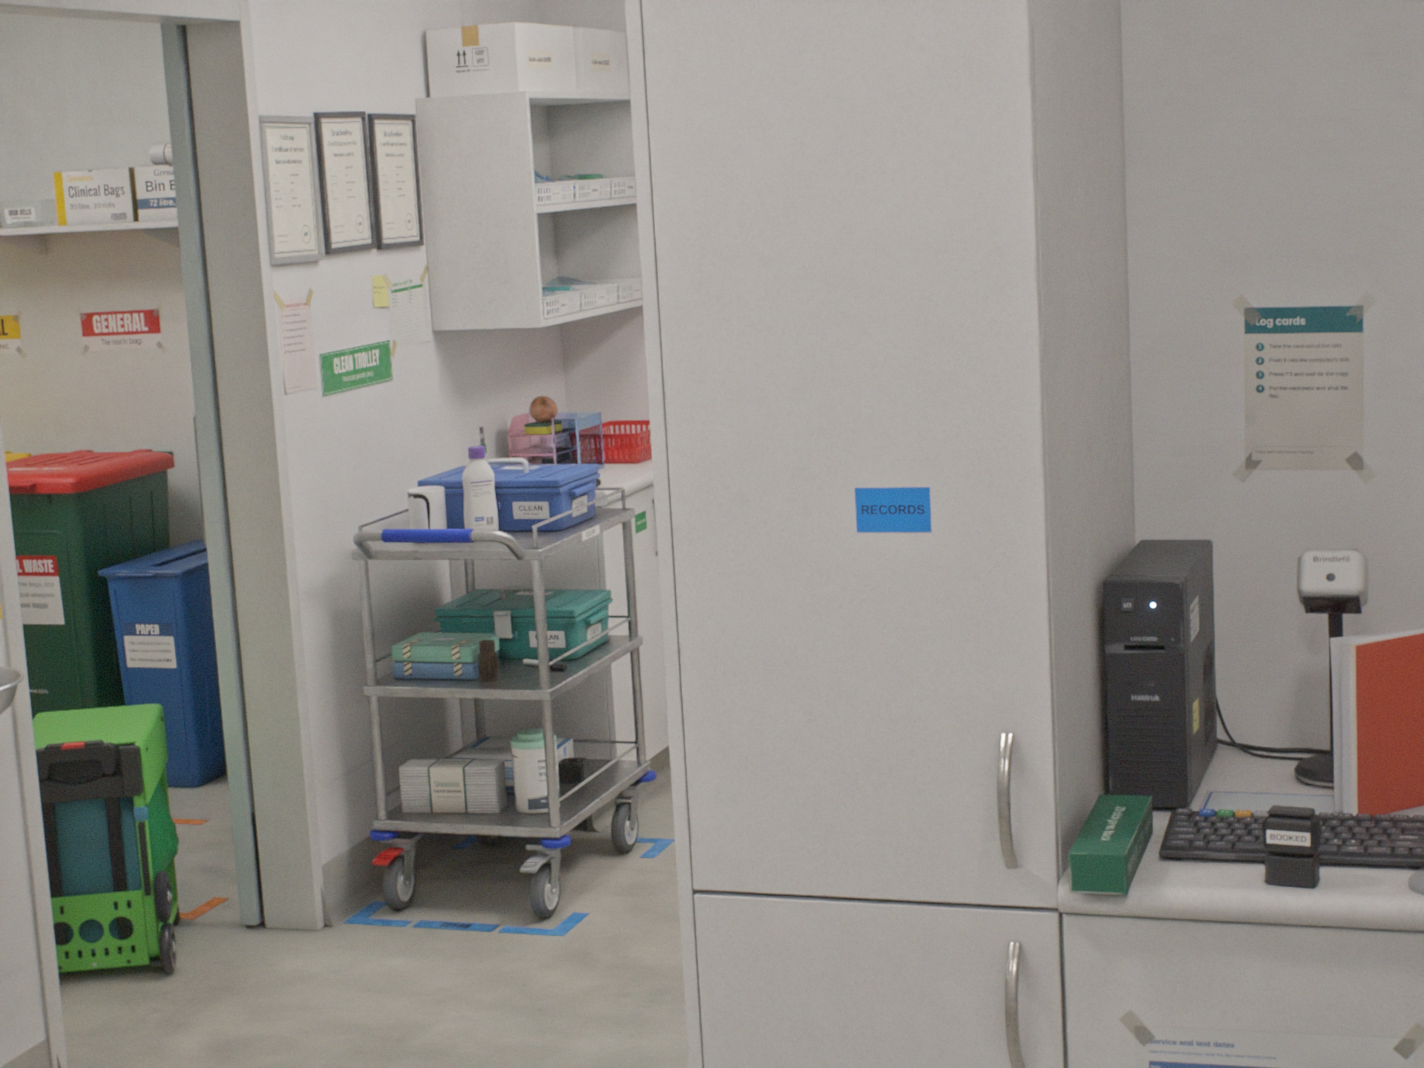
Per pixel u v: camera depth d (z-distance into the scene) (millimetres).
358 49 5599
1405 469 2999
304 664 5331
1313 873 2523
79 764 5090
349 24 5556
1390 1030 2515
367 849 5631
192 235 5177
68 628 6739
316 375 5402
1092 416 2816
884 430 2585
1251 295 3024
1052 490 2577
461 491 5532
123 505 6862
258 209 5140
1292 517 3054
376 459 5684
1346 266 2981
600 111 6599
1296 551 3060
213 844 6142
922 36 2500
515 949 5184
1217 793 2909
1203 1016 2579
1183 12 2994
